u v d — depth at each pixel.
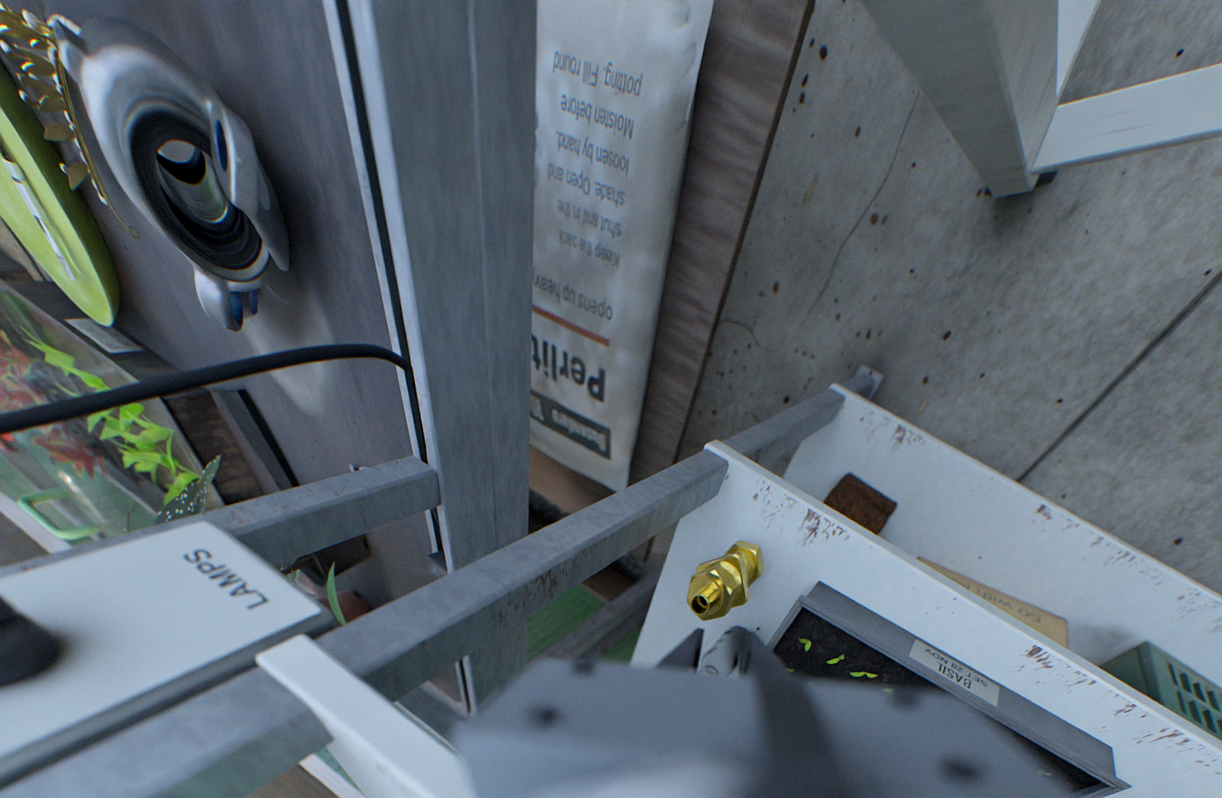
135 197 0.227
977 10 0.149
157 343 0.443
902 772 0.064
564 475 0.857
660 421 0.687
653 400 0.672
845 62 0.494
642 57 0.413
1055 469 0.609
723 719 0.079
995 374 0.583
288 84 0.209
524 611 0.235
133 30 0.200
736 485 0.363
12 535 0.677
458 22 0.162
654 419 0.690
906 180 0.523
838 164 0.543
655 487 0.300
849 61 0.493
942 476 0.554
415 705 0.685
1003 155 0.318
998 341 0.563
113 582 0.155
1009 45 0.187
